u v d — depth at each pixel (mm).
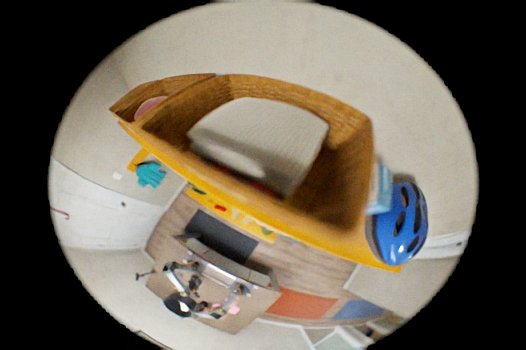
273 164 148
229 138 157
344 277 1458
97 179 516
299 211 224
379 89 105
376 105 137
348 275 1468
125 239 1025
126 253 997
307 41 83
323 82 159
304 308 1213
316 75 151
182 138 234
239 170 180
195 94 183
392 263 121
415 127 106
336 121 210
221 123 169
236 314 699
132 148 815
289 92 204
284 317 1129
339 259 1610
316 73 146
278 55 135
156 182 1260
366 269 1276
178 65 197
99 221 577
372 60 60
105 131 429
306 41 84
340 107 178
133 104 230
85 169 345
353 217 99
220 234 1726
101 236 582
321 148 282
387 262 132
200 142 194
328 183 219
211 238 1691
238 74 198
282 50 120
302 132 167
